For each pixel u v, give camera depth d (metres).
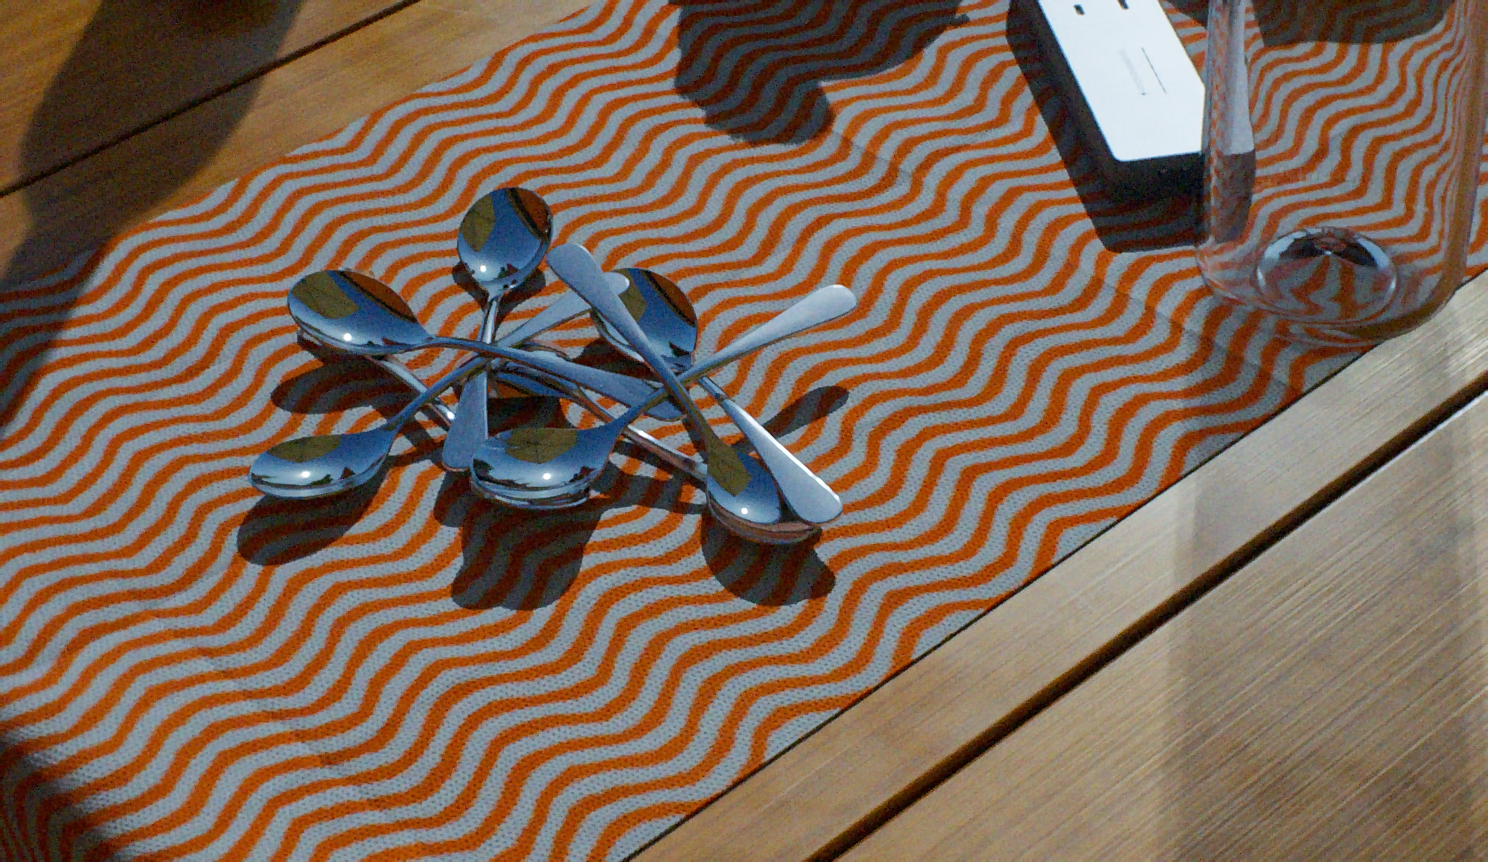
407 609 0.799
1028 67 0.998
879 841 0.728
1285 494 0.823
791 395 0.865
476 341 0.866
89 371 0.887
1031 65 0.999
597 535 0.819
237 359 0.889
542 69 1.009
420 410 0.866
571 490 0.816
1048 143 0.961
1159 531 0.813
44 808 0.750
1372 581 0.794
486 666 0.780
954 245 0.919
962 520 0.818
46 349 0.897
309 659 0.785
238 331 0.900
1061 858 0.721
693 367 0.848
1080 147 0.959
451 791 0.745
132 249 0.936
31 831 0.758
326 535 0.824
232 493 0.840
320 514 0.831
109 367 0.888
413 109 0.993
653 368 0.844
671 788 0.743
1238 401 0.853
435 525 0.826
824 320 0.865
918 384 0.866
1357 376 0.862
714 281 0.910
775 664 0.776
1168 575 0.799
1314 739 0.749
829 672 0.773
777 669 0.775
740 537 0.816
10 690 0.775
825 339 0.885
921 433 0.848
